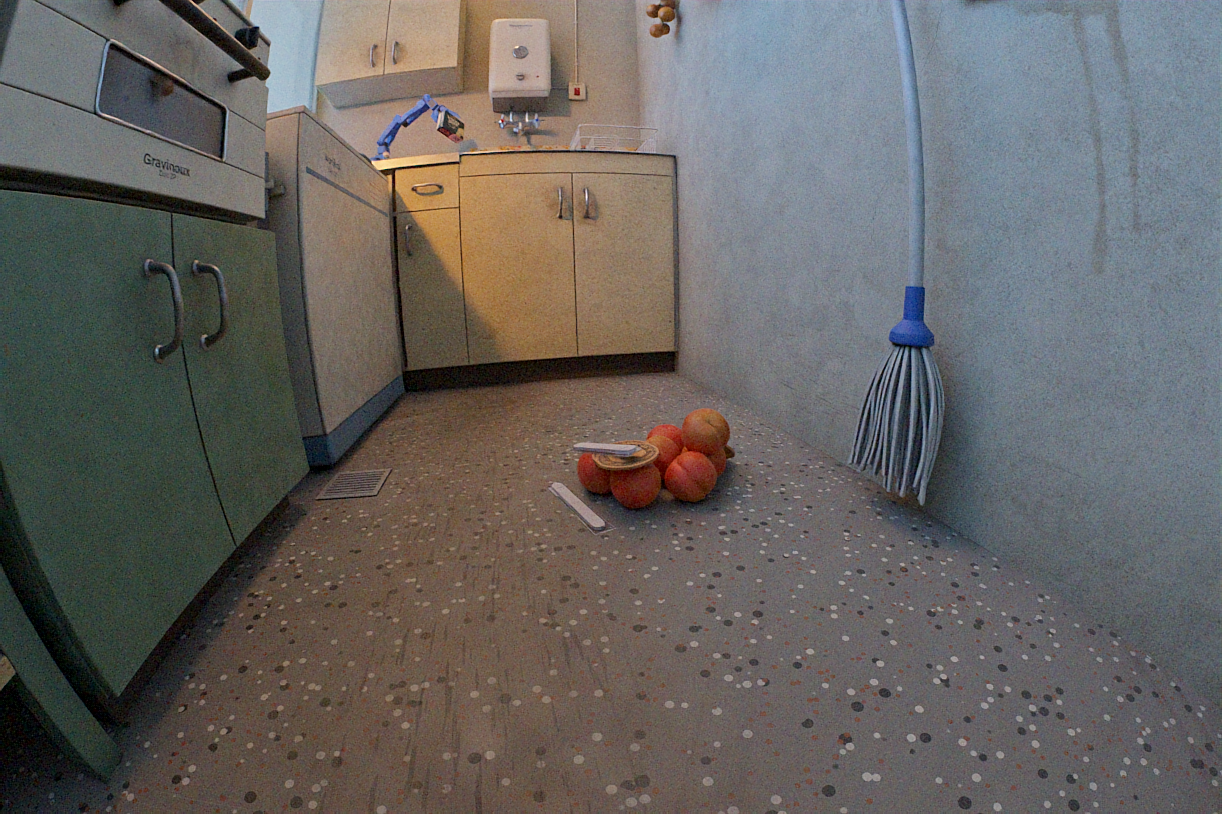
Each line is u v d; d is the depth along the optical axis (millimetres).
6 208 109
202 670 315
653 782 275
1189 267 204
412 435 1099
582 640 435
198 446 398
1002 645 343
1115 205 274
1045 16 255
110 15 139
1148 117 195
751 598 488
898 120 564
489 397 1472
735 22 945
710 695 357
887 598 456
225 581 469
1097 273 319
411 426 1176
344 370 939
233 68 378
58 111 132
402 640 419
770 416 1131
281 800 214
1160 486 261
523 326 1574
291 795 221
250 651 361
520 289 1534
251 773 227
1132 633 271
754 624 445
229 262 462
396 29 1289
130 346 284
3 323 127
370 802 235
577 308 1600
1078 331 358
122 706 221
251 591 460
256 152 497
